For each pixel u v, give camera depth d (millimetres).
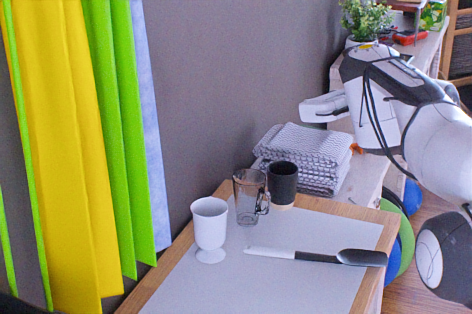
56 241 1122
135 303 1517
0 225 994
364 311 1502
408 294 2920
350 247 1697
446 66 4476
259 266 1630
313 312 1495
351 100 1217
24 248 1191
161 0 1488
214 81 1827
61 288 1162
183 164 1735
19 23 974
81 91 1048
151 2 1450
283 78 2370
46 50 974
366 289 1564
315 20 2613
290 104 2498
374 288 1581
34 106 1027
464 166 908
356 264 1614
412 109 1034
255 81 2118
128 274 1244
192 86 1706
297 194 1904
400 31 3066
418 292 2932
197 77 1724
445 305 2863
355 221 1793
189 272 1608
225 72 1886
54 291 1172
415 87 1050
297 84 2537
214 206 1648
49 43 964
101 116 1134
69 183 1059
